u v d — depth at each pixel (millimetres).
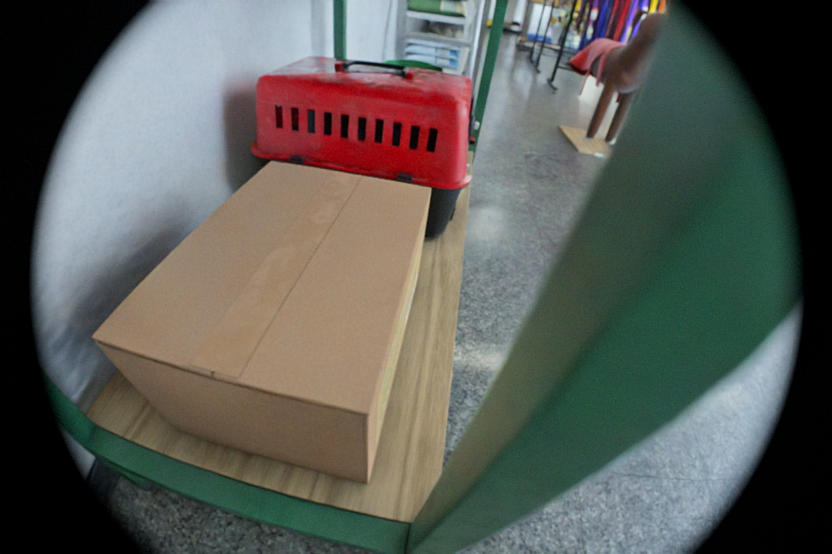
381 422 399
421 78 635
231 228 387
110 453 360
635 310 51
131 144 447
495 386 123
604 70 1622
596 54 1684
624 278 53
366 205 453
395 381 490
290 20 786
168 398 317
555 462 96
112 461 354
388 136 581
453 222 811
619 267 55
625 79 1552
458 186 613
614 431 79
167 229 563
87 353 431
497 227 1182
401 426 443
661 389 64
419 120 559
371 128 577
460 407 683
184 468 368
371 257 376
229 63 616
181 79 509
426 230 711
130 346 260
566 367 68
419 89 571
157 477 354
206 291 314
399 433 436
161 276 321
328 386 260
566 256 80
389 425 442
